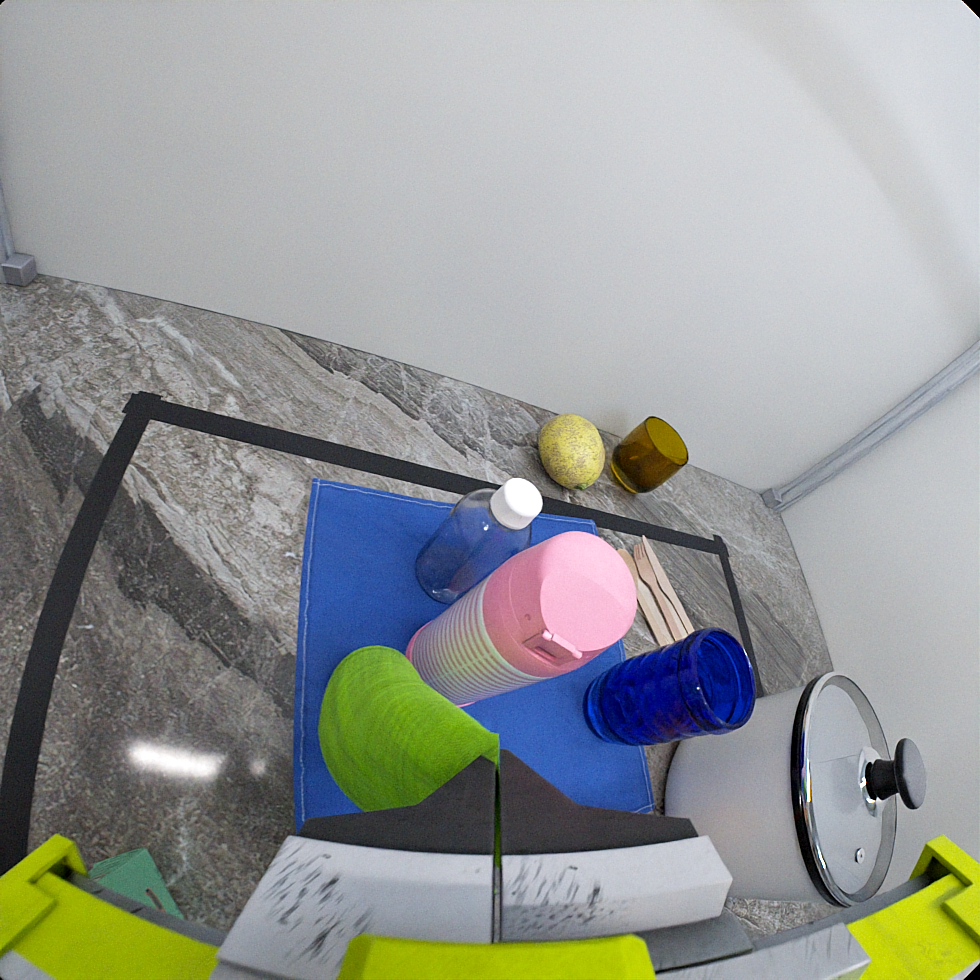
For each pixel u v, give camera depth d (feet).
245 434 1.186
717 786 0.956
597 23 0.709
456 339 1.569
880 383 1.715
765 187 1.036
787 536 2.466
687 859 0.178
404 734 0.494
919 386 1.710
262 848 0.680
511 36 0.747
